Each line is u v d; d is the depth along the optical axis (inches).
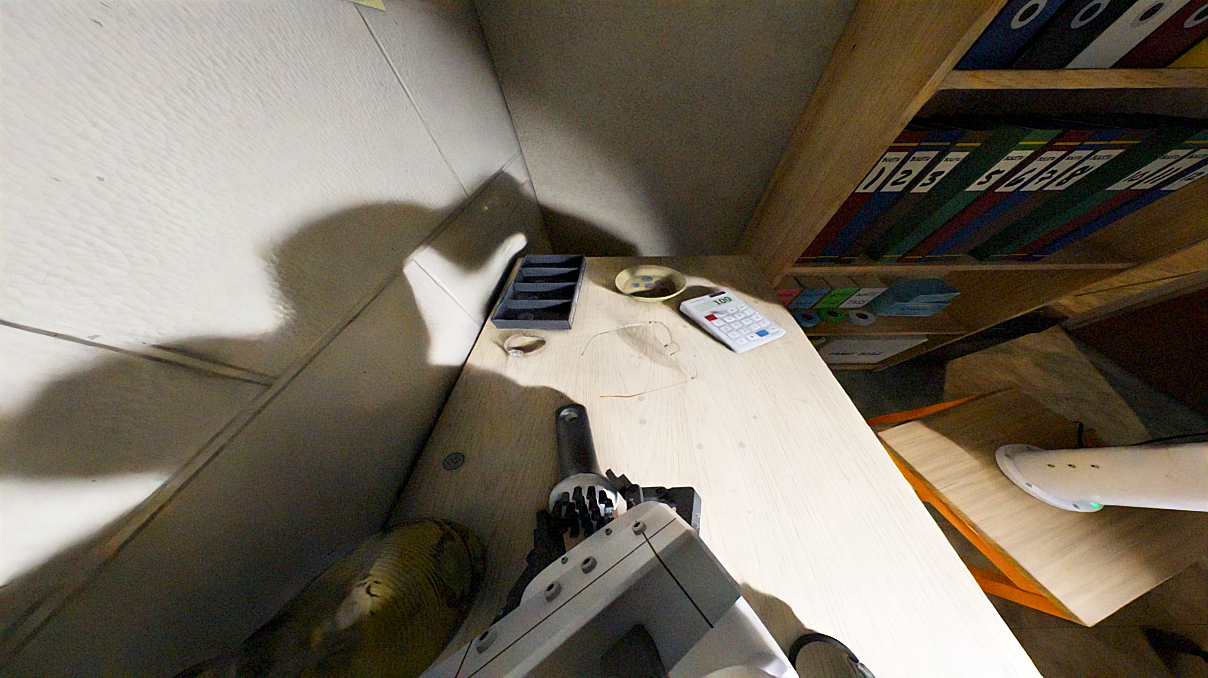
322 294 7.55
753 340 14.45
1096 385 48.58
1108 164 18.23
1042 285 30.23
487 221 17.12
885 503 9.52
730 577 2.66
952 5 11.57
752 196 27.70
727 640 3.40
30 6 3.86
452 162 13.65
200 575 5.27
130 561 4.53
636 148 23.40
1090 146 15.94
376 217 9.29
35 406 3.83
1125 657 26.55
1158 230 23.65
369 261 8.99
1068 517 15.03
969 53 12.14
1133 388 48.10
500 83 19.36
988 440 18.08
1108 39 11.79
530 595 5.22
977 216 20.16
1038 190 18.58
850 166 16.84
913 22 13.10
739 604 3.94
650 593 2.44
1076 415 44.52
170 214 5.03
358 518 8.41
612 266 20.55
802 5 16.30
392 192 9.98
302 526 6.95
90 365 4.24
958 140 15.50
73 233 4.13
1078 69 12.38
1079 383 48.89
